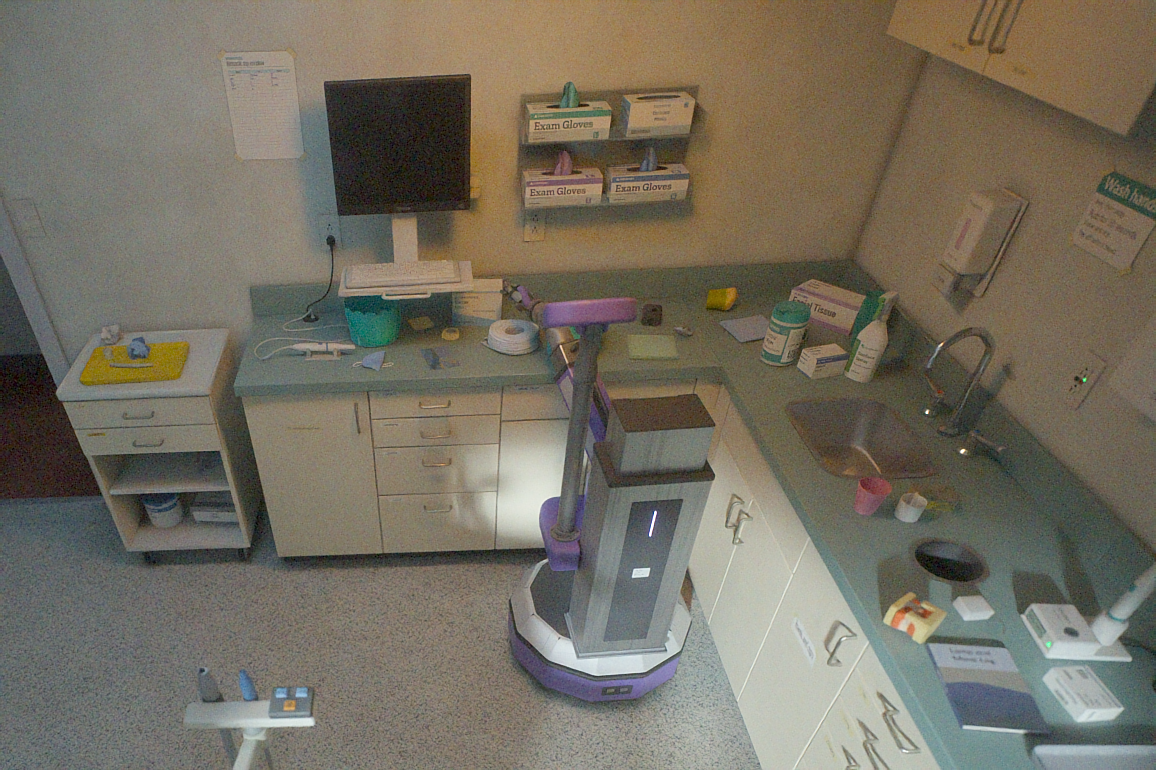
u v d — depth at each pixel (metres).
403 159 2.229
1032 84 1.470
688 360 2.425
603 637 2.321
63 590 3.071
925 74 2.254
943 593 1.668
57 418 4.003
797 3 2.156
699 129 2.380
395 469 2.698
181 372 2.570
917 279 2.320
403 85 2.098
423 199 2.307
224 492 3.110
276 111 2.339
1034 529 1.800
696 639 2.744
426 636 2.811
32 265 2.674
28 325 4.185
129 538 3.030
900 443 2.123
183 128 2.373
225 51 2.232
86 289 2.736
